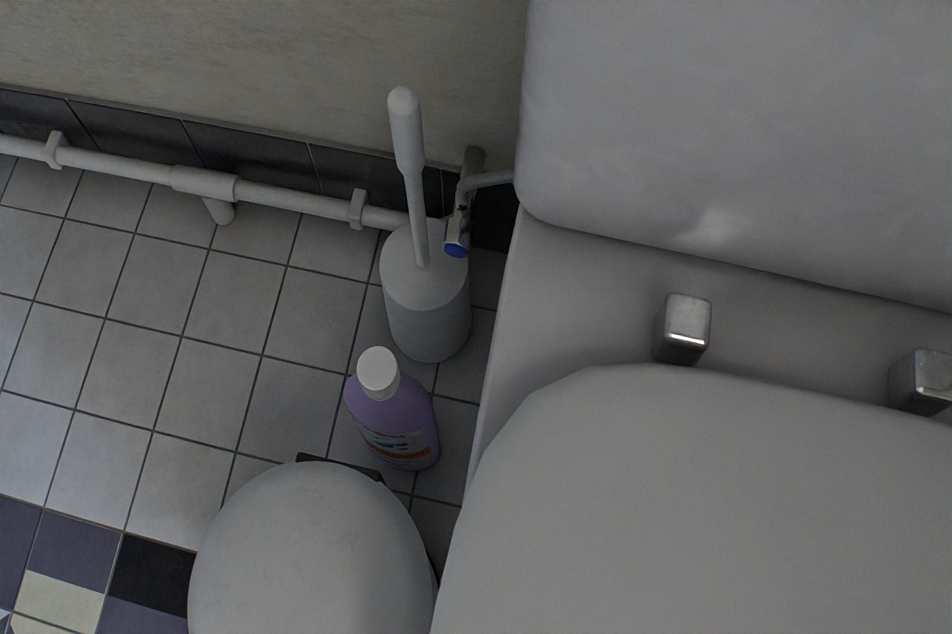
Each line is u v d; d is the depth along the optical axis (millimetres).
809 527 362
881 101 310
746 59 308
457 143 750
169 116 803
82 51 736
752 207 400
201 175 854
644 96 343
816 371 442
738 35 298
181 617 775
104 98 808
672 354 426
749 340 448
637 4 296
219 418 847
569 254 465
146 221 928
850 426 383
